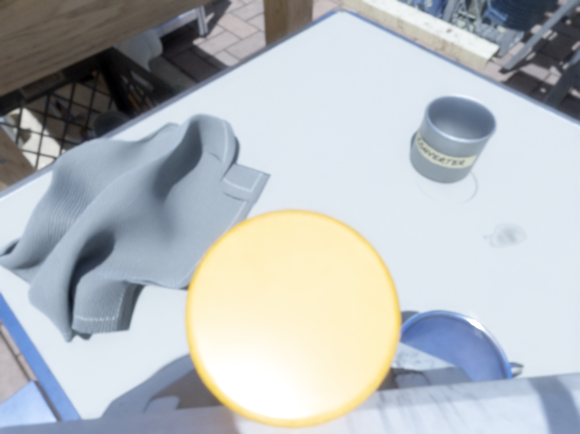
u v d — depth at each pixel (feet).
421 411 0.171
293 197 1.299
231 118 1.515
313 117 1.525
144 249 1.088
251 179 1.324
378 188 1.327
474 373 0.826
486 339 0.767
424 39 5.878
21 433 0.181
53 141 3.631
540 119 1.537
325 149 1.427
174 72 4.251
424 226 1.241
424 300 1.098
